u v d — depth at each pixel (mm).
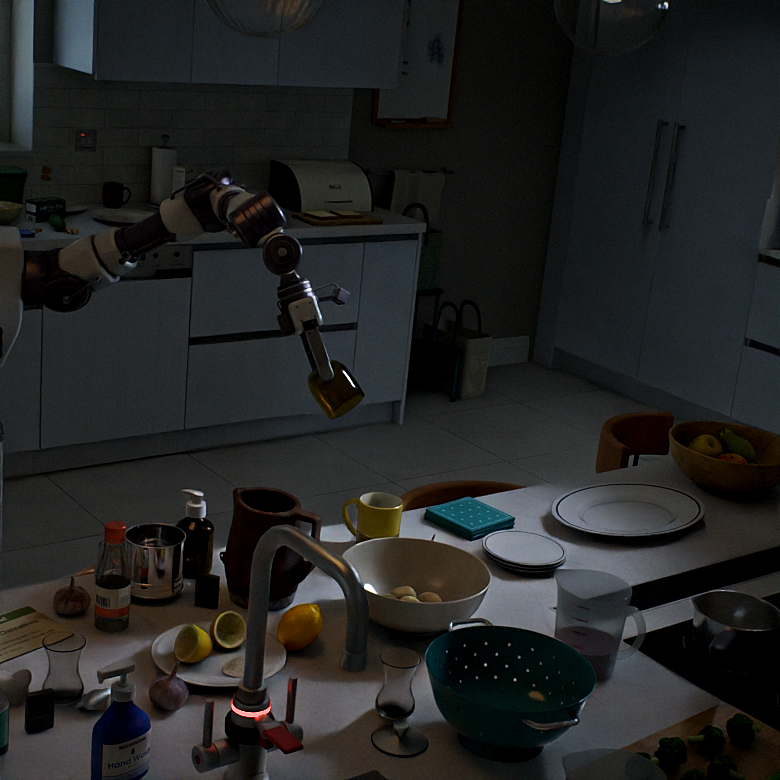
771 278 5975
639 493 2874
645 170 6491
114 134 5489
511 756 1884
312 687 2026
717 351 6259
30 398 4962
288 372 5618
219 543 4698
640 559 2591
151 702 1944
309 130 6031
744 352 6136
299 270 5498
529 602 2369
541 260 7126
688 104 6240
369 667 2099
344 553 2260
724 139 6098
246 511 2197
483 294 6954
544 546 2555
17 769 1760
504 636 2019
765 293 6009
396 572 2338
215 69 5287
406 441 5878
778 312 5964
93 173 5486
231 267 5303
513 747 1842
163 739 1857
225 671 2026
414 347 6388
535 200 6973
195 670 2028
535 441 6038
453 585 2314
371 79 5731
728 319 6189
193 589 2295
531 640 2012
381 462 5604
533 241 7051
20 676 1903
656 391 6666
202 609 2229
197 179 2599
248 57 5357
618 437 3716
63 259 2642
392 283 5803
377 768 1839
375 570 2323
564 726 1779
